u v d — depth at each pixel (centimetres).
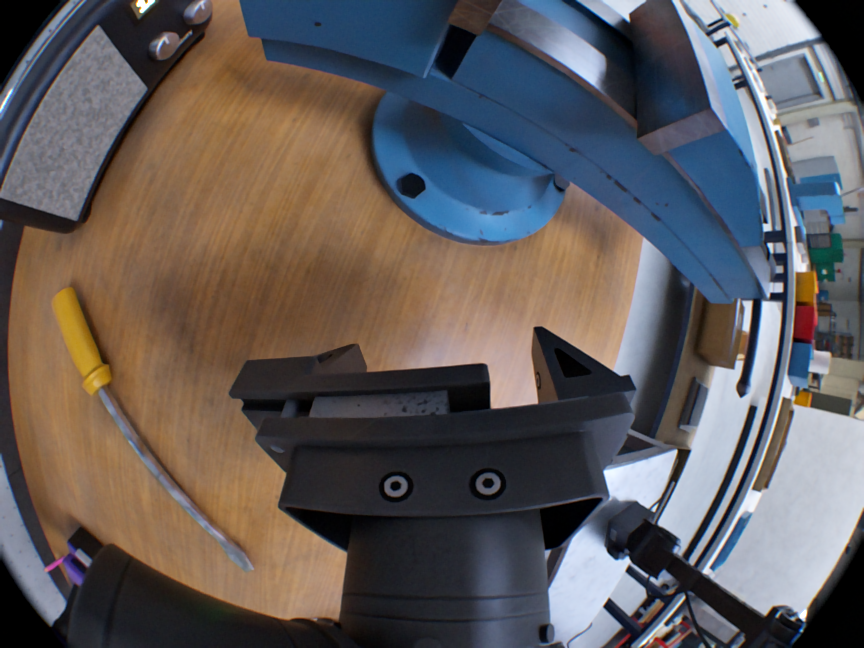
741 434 213.4
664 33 6.8
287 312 21.8
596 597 54.9
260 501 21.8
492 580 5.1
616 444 7.7
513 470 6.6
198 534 20.1
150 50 10.7
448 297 24.6
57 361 15.2
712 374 143.9
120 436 17.9
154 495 18.9
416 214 22.2
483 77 10.8
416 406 8.5
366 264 23.0
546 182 21.6
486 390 8.7
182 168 18.5
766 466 64.2
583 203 27.4
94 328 17.0
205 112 18.4
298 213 21.5
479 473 6.7
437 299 24.4
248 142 19.9
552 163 15.3
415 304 24.0
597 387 10.4
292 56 11.3
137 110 14.8
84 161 11.3
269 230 21.0
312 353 22.4
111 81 9.1
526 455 6.9
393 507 6.3
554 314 27.1
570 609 52.5
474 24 6.9
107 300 17.3
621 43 9.9
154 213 18.2
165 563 18.7
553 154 14.4
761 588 76.0
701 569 66.0
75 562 9.6
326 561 23.4
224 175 19.7
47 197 8.6
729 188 8.7
